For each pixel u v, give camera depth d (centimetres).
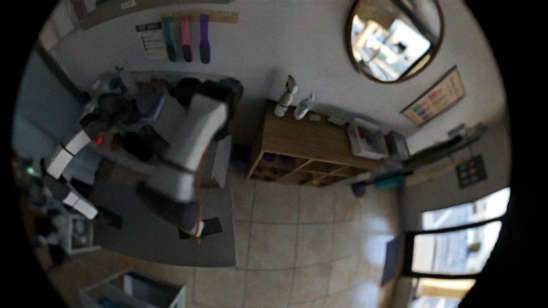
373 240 144.2
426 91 46.5
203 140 22.0
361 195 168.9
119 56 46.5
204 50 50.3
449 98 38.8
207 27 40.9
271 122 75.4
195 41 49.4
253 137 132.1
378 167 81.8
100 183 43.4
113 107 28.1
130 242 38.4
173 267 92.5
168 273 87.7
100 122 24.7
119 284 58.1
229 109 28.1
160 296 66.3
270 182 147.4
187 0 18.3
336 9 31.6
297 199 151.1
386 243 144.1
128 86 56.1
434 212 108.3
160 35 42.9
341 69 56.8
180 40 47.7
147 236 42.7
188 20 38.4
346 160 76.7
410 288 77.7
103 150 46.3
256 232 127.9
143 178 121.4
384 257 133.3
